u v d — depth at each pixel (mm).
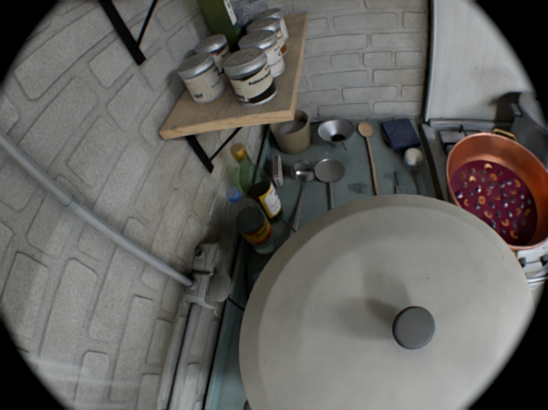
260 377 243
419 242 262
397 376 189
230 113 421
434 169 819
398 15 624
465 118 833
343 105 980
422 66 751
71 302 278
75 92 288
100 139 341
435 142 863
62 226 280
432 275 234
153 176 461
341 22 695
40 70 225
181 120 459
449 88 756
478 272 218
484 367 162
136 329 389
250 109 410
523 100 559
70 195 275
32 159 235
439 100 810
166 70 478
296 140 931
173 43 491
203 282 533
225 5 488
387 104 928
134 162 415
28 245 229
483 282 210
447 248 246
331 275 274
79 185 311
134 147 414
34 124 232
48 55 231
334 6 653
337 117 1042
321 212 821
